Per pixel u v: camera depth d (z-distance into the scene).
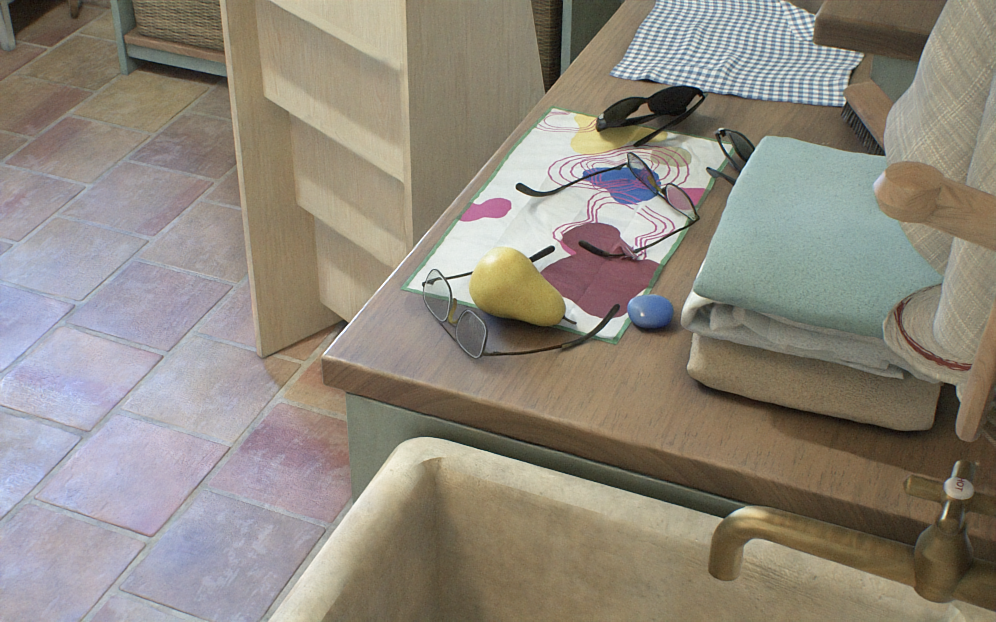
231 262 3.196
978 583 0.886
